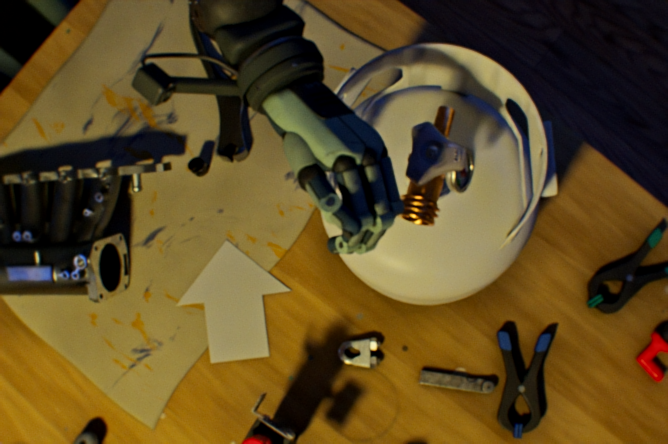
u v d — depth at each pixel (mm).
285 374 861
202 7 541
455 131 666
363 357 840
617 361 828
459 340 849
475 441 829
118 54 945
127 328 886
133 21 951
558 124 879
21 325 900
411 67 631
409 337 855
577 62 1769
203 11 542
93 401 876
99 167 922
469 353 846
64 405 878
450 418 836
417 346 852
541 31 1790
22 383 887
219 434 856
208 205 901
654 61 1752
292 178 897
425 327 855
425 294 674
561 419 823
